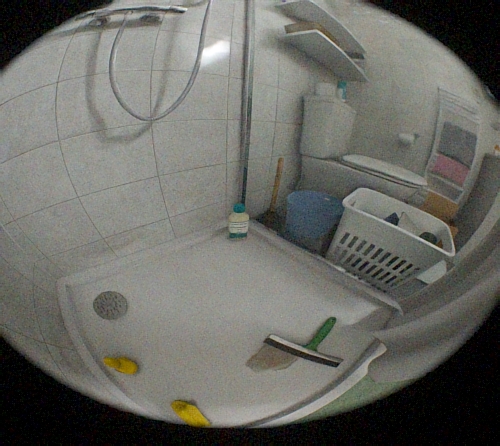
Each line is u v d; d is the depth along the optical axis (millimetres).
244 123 559
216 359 248
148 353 233
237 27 262
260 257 630
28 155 204
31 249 281
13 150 161
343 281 470
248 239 728
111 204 440
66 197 334
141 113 356
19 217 234
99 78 216
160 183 517
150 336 294
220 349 282
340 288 468
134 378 122
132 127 365
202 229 732
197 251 650
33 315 115
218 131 537
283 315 393
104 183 397
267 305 431
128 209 486
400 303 298
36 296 191
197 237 683
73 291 367
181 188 575
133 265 541
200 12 150
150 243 608
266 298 457
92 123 289
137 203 498
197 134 498
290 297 456
